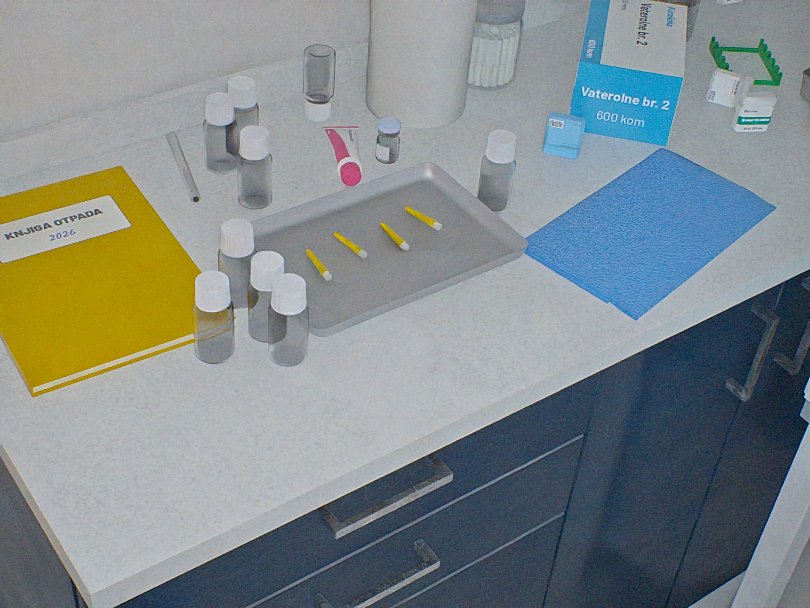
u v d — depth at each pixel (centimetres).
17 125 136.9
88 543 99.7
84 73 138.1
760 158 152.4
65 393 112.4
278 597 118.3
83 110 140.9
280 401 113.7
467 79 152.2
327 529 112.2
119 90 142.3
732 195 144.5
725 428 161.0
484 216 137.3
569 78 164.2
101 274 123.6
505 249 134.1
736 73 159.3
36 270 123.4
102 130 140.7
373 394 115.4
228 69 150.0
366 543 122.2
